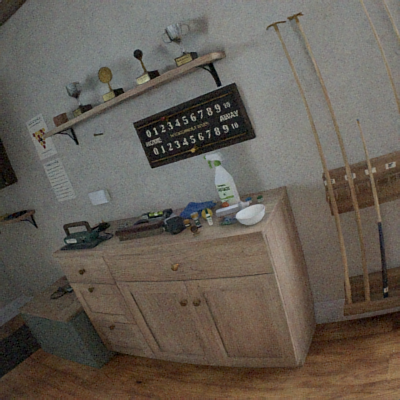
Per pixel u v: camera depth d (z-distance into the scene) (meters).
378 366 1.036
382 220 1.284
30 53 2.217
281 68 1.385
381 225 1.210
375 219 1.305
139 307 1.747
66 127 1.978
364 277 1.290
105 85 1.945
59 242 2.680
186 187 1.852
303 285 1.488
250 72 1.471
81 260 1.877
